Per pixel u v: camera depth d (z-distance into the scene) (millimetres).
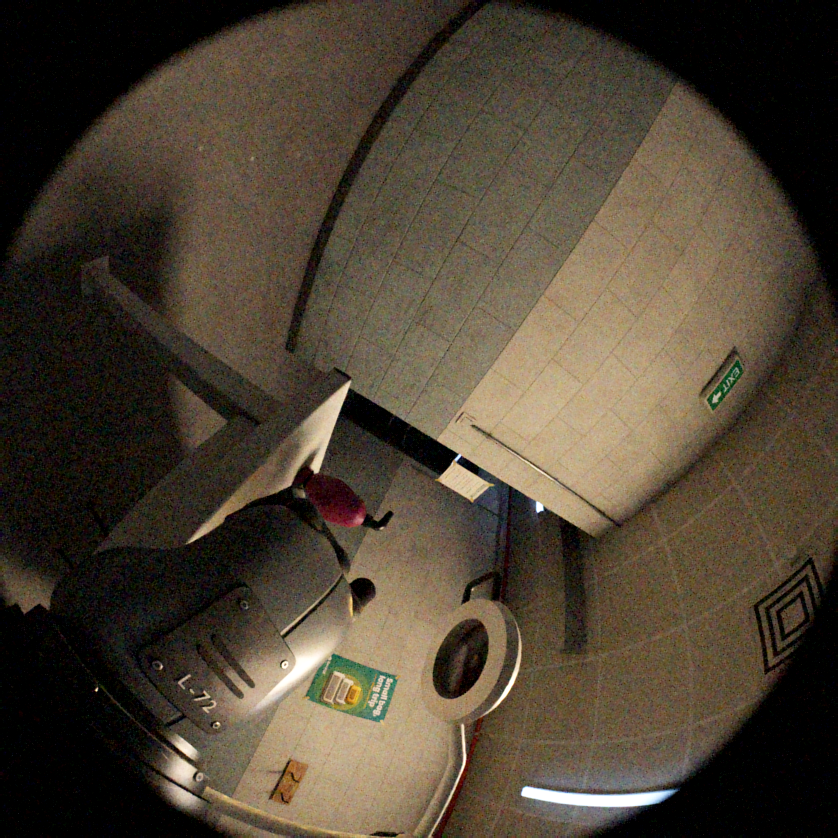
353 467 2711
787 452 407
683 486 1155
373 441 3096
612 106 317
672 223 568
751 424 721
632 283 825
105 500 576
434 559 2372
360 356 1460
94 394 430
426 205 929
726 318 646
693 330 785
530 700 1151
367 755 888
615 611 1151
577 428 1306
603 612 1233
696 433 1026
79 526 428
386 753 936
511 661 161
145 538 104
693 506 1010
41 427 234
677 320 806
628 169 517
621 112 319
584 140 517
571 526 1859
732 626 363
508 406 1370
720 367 785
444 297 1161
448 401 1461
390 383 1503
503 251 964
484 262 1017
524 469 1555
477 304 1135
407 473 2994
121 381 533
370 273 1183
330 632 75
